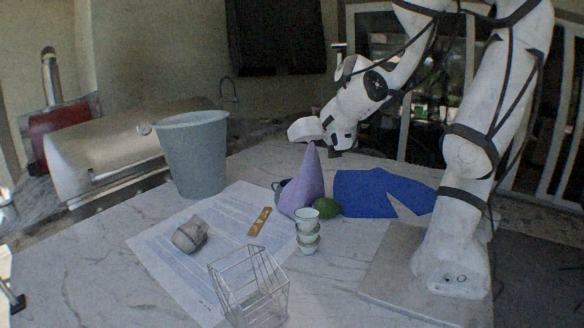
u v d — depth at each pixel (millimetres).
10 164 1384
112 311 395
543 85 4059
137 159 1048
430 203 770
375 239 631
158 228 711
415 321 371
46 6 1279
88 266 514
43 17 1303
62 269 481
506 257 1382
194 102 1432
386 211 752
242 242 653
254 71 2356
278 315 427
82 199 819
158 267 547
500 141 253
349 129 555
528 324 786
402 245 569
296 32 2603
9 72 1192
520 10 179
